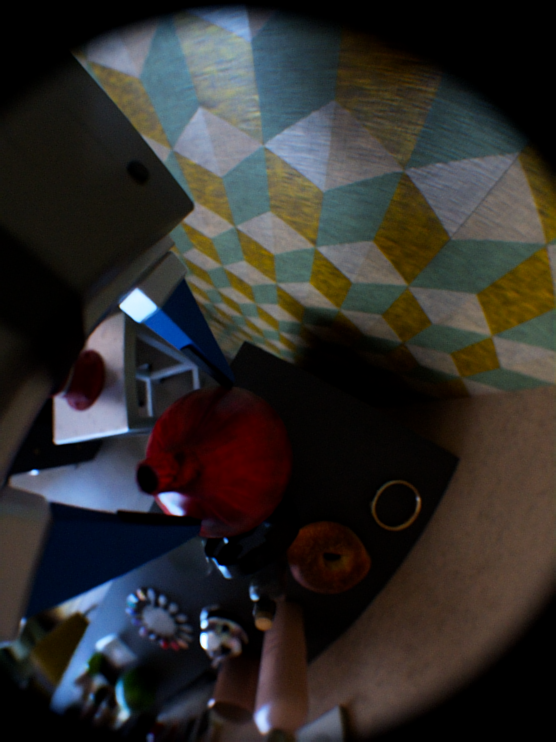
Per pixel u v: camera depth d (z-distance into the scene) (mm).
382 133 59
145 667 194
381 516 189
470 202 62
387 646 110
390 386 348
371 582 173
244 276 286
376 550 182
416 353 215
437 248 98
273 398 242
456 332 145
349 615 168
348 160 82
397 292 156
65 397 448
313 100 59
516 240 58
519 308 84
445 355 181
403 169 70
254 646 180
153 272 58
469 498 142
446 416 239
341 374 452
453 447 200
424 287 132
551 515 64
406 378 283
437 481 181
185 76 61
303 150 89
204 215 193
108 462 1248
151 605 217
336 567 173
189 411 78
